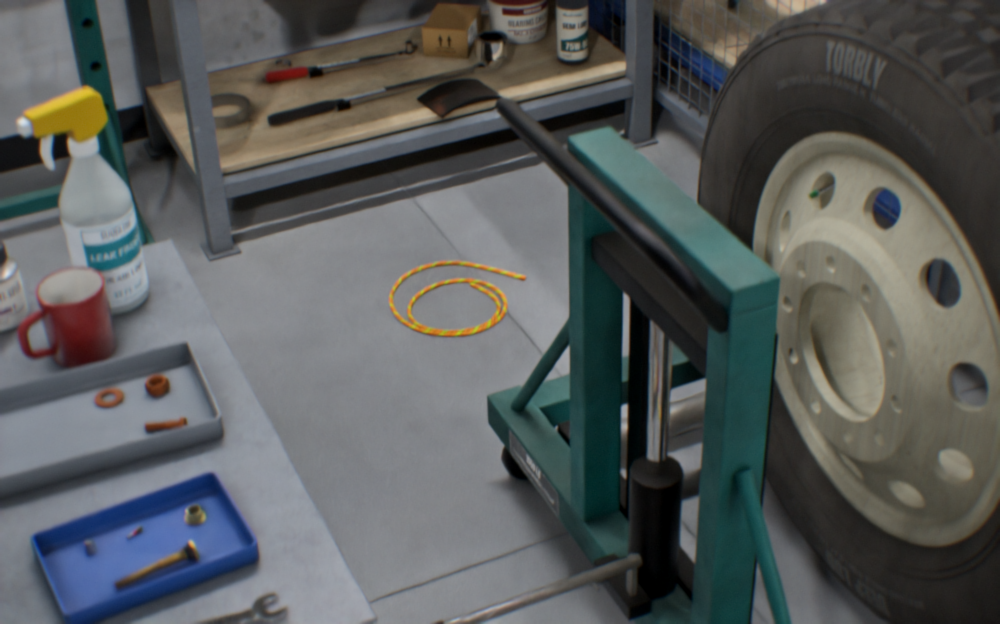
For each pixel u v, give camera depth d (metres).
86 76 3.544
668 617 2.346
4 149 3.970
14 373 1.787
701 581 2.145
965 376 3.120
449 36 3.963
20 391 1.725
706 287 1.785
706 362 1.971
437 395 3.144
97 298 1.750
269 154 3.606
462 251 3.590
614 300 2.299
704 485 2.052
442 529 2.813
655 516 2.277
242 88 3.902
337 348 3.293
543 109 3.800
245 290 3.493
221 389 1.746
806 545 2.736
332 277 3.522
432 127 3.722
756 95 2.393
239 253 3.621
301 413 3.113
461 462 2.967
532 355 3.243
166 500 1.580
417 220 3.713
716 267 1.875
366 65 3.981
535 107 3.788
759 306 1.866
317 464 2.979
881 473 2.340
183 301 1.898
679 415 2.791
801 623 2.581
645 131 3.962
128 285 1.864
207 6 4.009
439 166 3.928
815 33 2.214
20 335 1.737
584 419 2.404
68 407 1.725
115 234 1.819
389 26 4.267
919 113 2.019
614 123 4.082
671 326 2.039
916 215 2.138
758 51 2.375
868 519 2.473
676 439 2.996
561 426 2.732
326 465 2.975
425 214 3.735
